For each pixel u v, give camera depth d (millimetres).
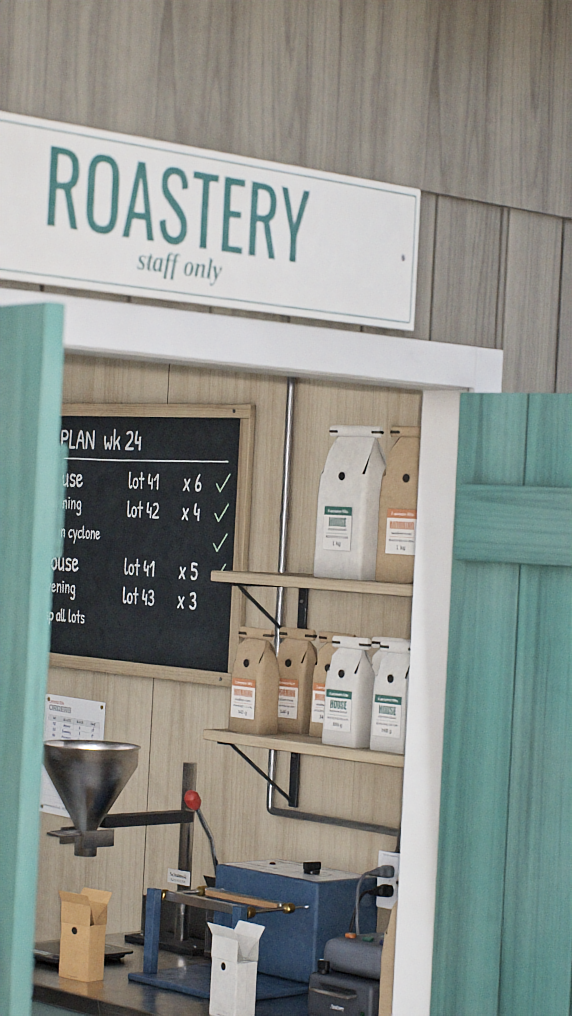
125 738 5890
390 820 5300
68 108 3164
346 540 5157
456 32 3665
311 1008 4884
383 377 3592
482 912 3646
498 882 3631
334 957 4888
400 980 3784
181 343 3320
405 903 3783
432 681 3762
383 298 3569
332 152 3494
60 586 6060
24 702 2410
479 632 3666
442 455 3765
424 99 3621
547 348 3847
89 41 3184
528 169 3787
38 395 2414
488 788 3647
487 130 3719
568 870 3561
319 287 3479
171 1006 4927
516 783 3619
